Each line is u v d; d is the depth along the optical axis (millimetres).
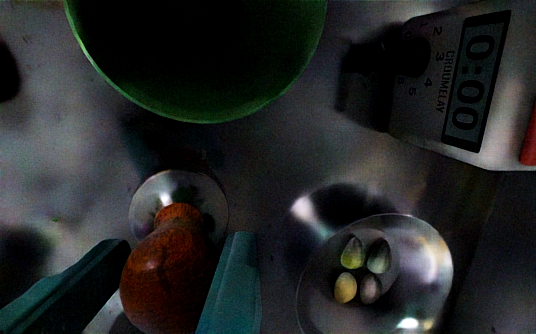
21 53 175
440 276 237
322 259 239
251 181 218
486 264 260
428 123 177
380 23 206
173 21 178
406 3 206
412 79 190
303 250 239
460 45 156
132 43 166
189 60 181
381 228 238
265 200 223
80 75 183
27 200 195
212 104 161
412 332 243
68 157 193
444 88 166
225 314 87
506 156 141
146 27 171
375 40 208
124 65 152
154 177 193
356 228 235
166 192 192
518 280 235
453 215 255
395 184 238
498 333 244
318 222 235
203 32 182
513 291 238
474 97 148
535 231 229
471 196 253
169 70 175
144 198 193
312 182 226
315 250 209
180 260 126
